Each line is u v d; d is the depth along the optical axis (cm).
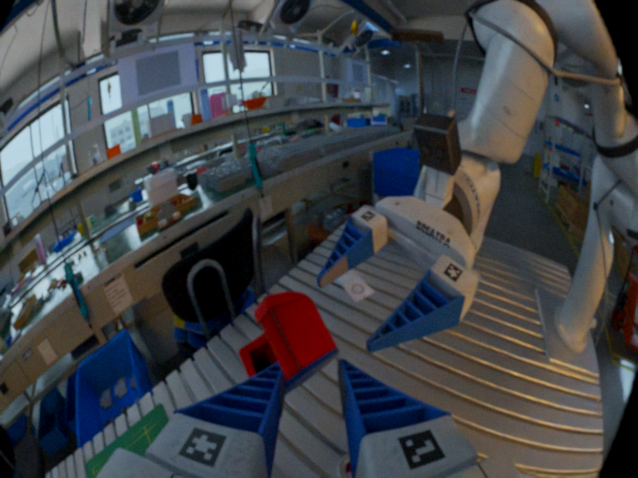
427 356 30.7
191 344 58.7
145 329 104.6
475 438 17.7
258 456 5.6
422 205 20.8
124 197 298.3
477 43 18.0
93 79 217.0
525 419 15.2
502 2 8.9
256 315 12.2
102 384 51.8
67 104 190.3
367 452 5.5
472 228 19.3
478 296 37.4
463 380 25.2
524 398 17.7
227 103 151.8
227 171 122.1
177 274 43.3
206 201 102.2
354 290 46.9
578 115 283.4
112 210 141.7
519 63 10.1
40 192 178.3
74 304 49.8
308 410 27.8
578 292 15.6
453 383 25.5
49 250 101.4
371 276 49.8
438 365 29.2
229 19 398.4
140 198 153.2
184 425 6.0
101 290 59.9
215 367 34.7
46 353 36.0
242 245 54.8
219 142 446.8
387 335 14.4
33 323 32.4
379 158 162.5
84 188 85.3
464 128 21.2
